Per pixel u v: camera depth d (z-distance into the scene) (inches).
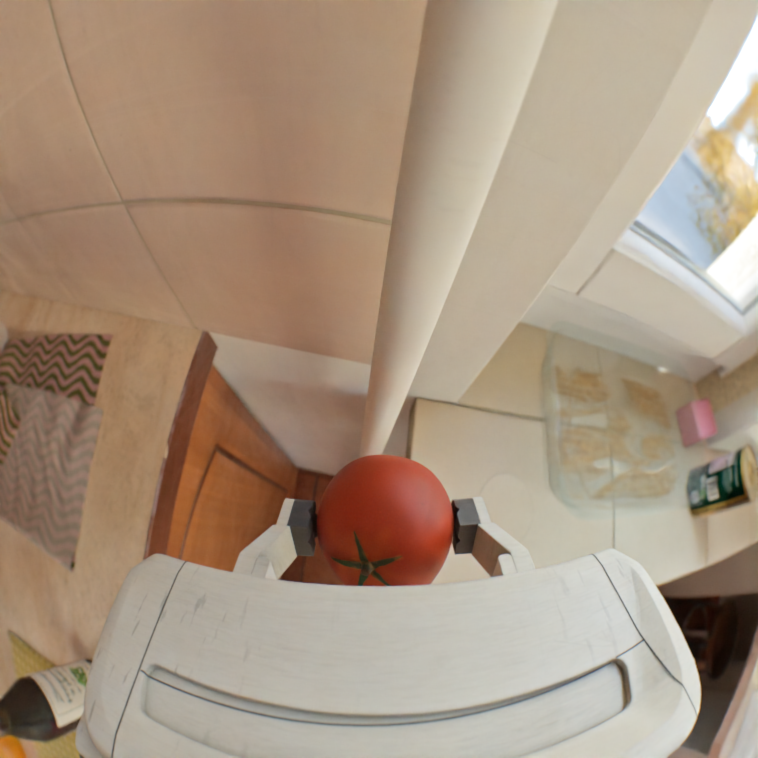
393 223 3.60
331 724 2.02
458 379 11.62
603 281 10.67
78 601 5.90
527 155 4.37
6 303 9.40
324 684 2.33
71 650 4.91
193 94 3.56
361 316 8.62
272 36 2.95
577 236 5.45
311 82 3.60
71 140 3.57
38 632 4.46
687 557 11.42
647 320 11.70
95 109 3.21
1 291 9.59
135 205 5.58
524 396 14.06
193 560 12.01
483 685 2.27
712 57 2.59
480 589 3.32
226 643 2.53
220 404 14.45
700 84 3.42
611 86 2.88
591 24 2.26
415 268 3.73
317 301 8.30
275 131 4.31
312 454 28.94
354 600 3.24
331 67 3.40
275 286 7.95
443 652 2.65
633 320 13.13
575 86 3.13
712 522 12.38
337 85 3.64
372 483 4.66
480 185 2.73
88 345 9.65
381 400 7.52
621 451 13.31
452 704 2.14
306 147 4.57
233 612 2.89
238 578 3.35
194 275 7.83
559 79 3.14
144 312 9.98
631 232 9.20
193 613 2.74
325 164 4.85
